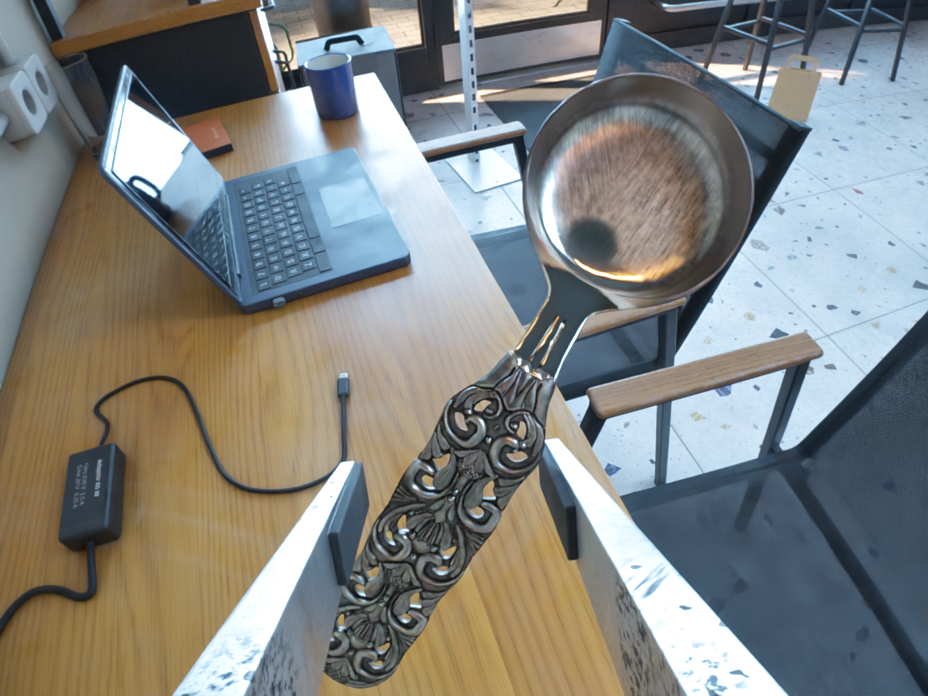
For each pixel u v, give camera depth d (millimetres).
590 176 140
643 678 64
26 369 609
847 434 757
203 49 1041
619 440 1363
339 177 807
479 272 670
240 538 461
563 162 140
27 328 657
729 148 133
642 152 141
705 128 136
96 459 488
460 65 2739
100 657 397
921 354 653
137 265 726
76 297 690
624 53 961
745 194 130
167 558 451
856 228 1869
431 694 375
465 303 636
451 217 749
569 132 139
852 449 751
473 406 117
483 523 119
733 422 1375
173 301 670
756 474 810
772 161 719
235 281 644
